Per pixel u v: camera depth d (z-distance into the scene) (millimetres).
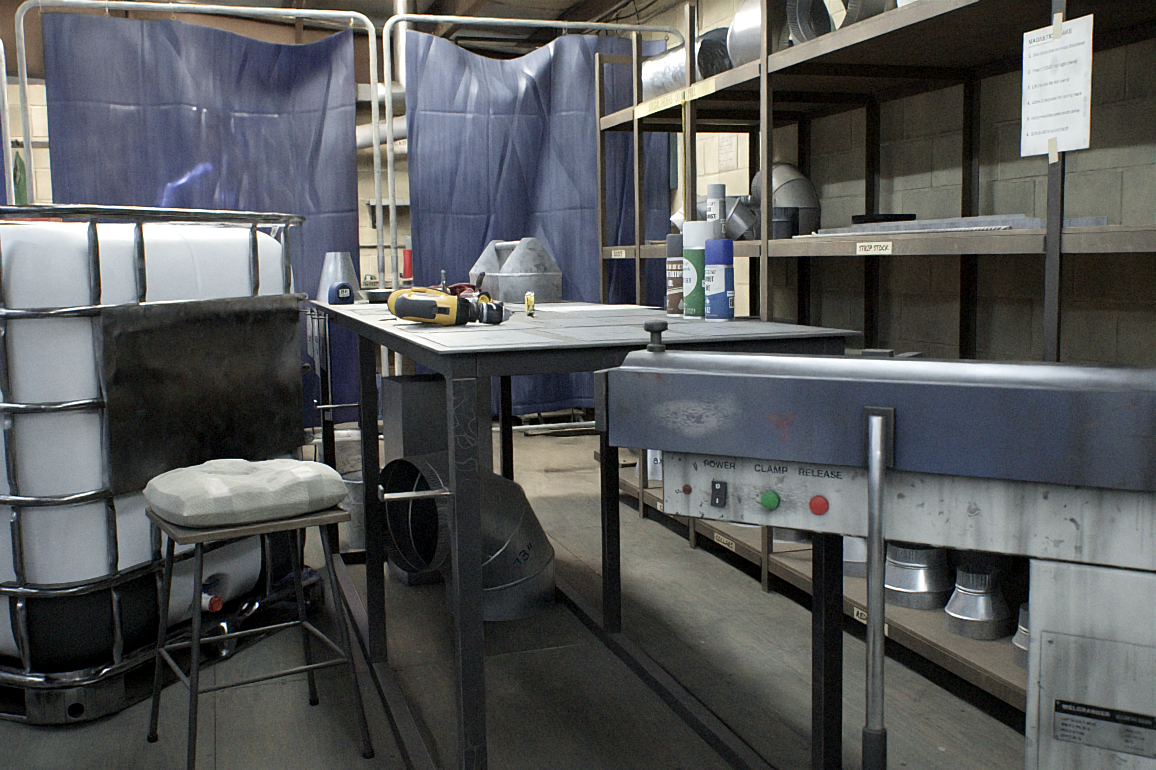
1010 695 2469
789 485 1450
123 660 2713
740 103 4346
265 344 3145
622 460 5614
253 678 2311
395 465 3328
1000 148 3606
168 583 2481
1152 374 1229
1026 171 3497
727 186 5512
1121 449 1213
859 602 3046
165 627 2499
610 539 3042
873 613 1356
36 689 2601
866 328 4253
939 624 2855
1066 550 1279
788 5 3323
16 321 2550
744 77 3524
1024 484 1296
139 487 2722
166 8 4436
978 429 1290
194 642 2252
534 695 2760
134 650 2772
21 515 2605
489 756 2428
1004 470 1279
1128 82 3095
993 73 3527
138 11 7572
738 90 3985
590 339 1815
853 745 2446
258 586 3247
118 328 2646
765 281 3451
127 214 2669
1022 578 3237
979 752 2400
